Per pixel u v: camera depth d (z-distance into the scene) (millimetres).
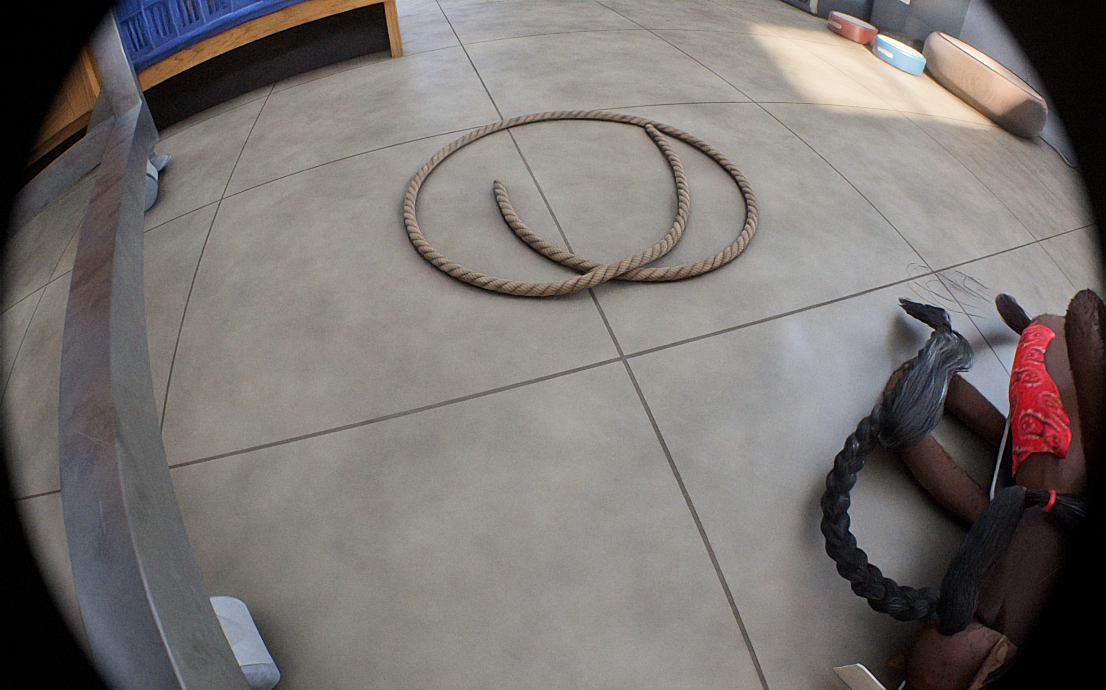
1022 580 124
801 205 380
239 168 448
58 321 320
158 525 125
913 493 222
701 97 509
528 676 181
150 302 326
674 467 242
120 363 156
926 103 617
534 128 452
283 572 206
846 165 431
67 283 356
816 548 210
